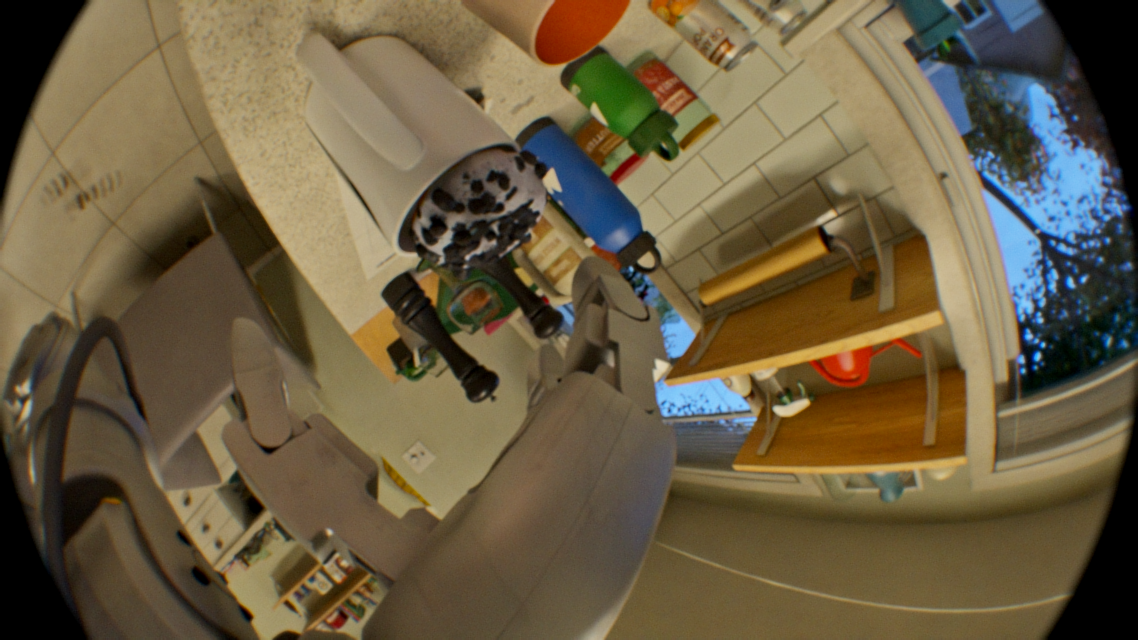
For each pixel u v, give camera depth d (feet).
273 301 4.299
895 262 1.262
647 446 0.230
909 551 1.931
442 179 0.472
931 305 0.890
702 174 2.001
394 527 0.200
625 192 2.525
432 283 2.292
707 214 2.171
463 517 0.176
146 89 0.867
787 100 1.337
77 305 0.988
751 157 1.702
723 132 1.717
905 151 1.014
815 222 1.659
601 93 1.077
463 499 0.221
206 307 1.939
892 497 1.618
